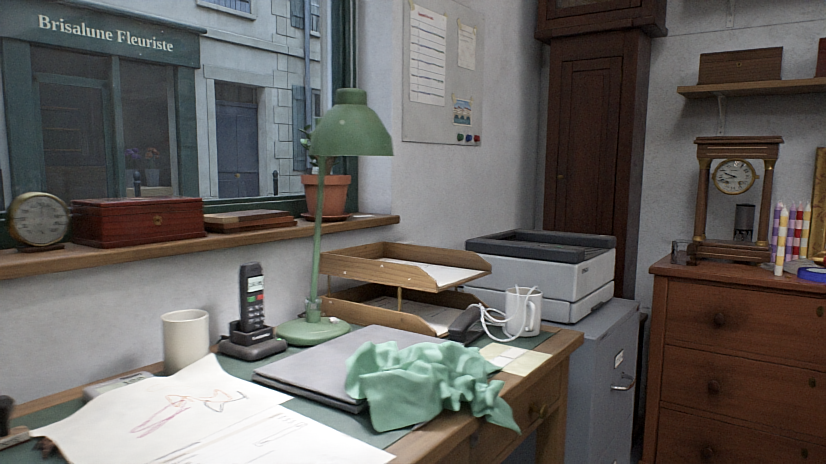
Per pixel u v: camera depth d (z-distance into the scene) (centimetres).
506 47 217.4
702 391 178.3
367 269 123.7
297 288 136.4
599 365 140.1
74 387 91.2
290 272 134.0
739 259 185.9
